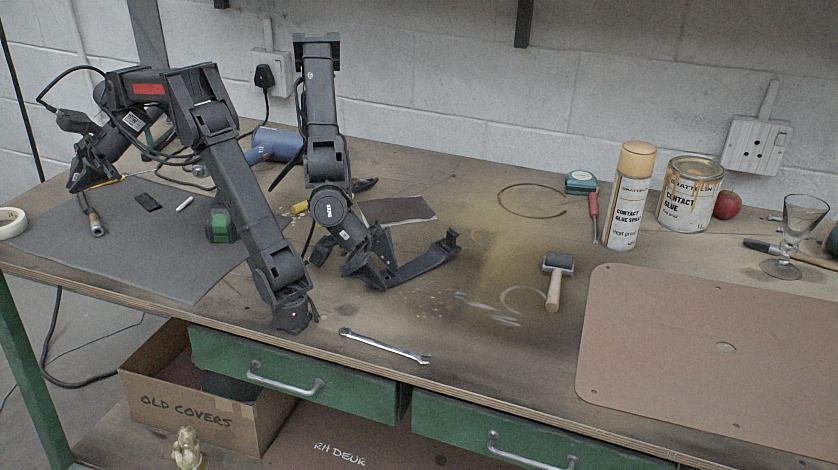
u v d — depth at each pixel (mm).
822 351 1108
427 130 1730
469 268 1290
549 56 1522
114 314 2545
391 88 1706
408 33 1615
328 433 1777
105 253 1306
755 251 1364
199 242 1345
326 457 1715
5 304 1439
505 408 1003
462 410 1090
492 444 1072
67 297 2628
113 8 1890
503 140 1668
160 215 1431
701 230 1419
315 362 1165
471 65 1598
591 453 1035
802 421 978
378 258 1313
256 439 1708
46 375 2242
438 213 1467
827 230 1440
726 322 1164
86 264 1273
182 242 1343
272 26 1738
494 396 1007
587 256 1335
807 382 1046
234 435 1729
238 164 1063
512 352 1091
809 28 1321
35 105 2200
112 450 1768
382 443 1750
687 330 1143
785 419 981
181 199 1492
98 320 2514
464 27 1559
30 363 1536
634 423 970
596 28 1456
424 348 1094
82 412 2136
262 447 1747
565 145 1617
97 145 1239
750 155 1437
